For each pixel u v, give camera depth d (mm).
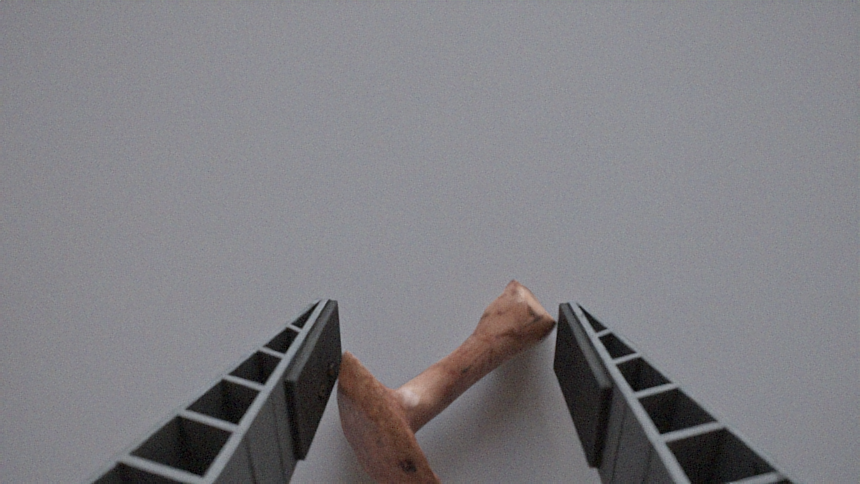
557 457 114
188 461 70
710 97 130
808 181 124
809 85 129
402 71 137
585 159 129
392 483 92
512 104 133
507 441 116
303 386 83
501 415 117
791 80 130
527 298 106
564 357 101
